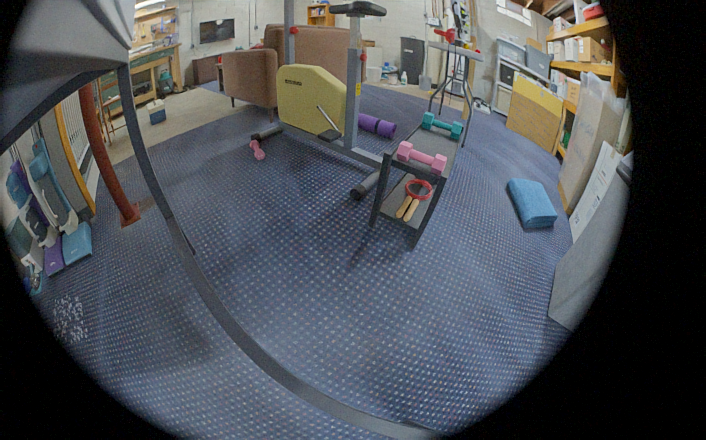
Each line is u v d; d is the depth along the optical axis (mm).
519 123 1606
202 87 3265
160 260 565
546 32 975
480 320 289
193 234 722
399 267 607
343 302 511
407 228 692
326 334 410
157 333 273
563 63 660
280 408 136
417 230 632
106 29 92
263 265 637
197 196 931
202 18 3258
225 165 1181
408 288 523
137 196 865
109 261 437
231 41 3995
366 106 2097
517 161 1117
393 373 238
